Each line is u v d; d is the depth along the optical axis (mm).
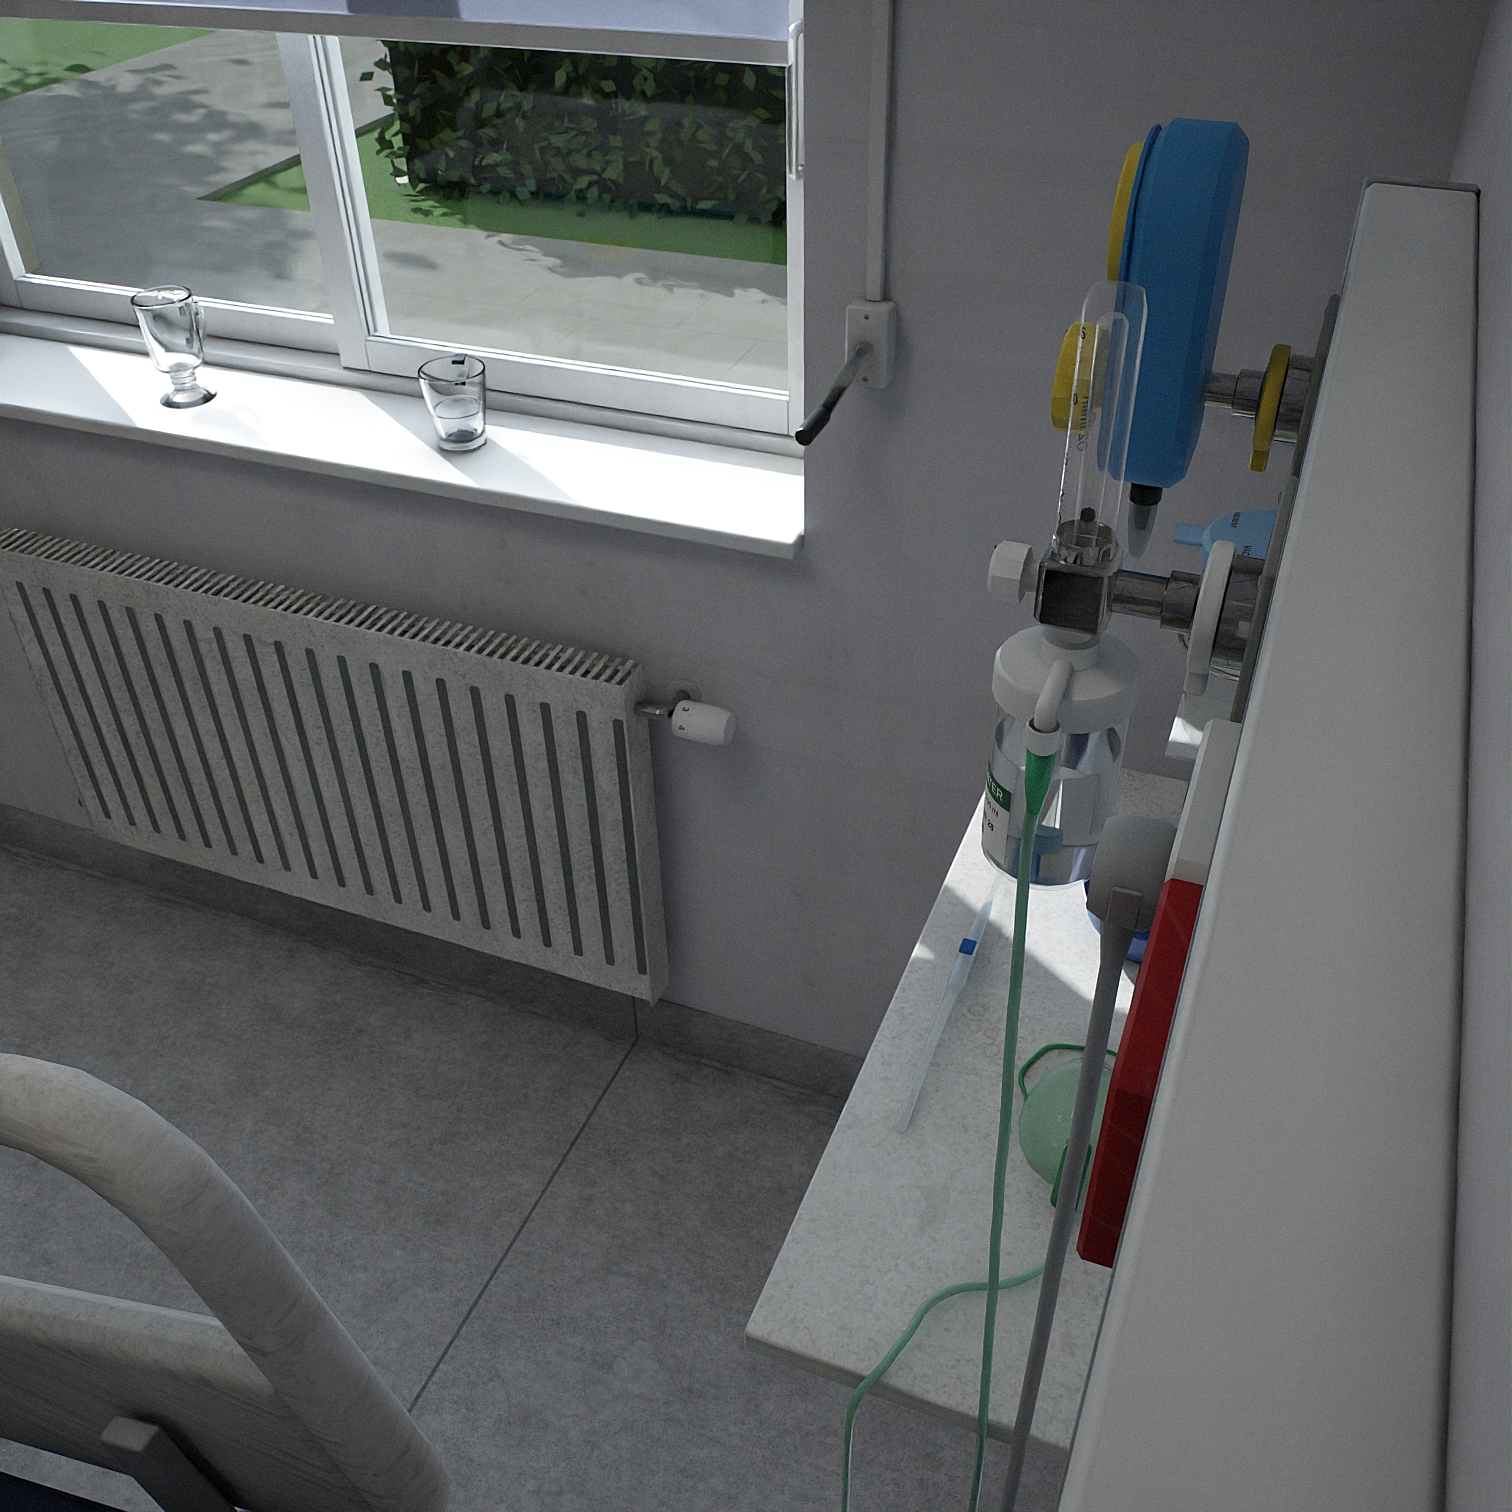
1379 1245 272
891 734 1686
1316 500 507
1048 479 1424
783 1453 1697
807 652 1663
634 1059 2179
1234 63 1150
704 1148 2047
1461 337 622
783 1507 1647
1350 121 1143
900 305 1377
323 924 2361
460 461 1723
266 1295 605
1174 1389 250
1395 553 477
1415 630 440
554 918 1998
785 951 1977
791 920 1936
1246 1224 276
